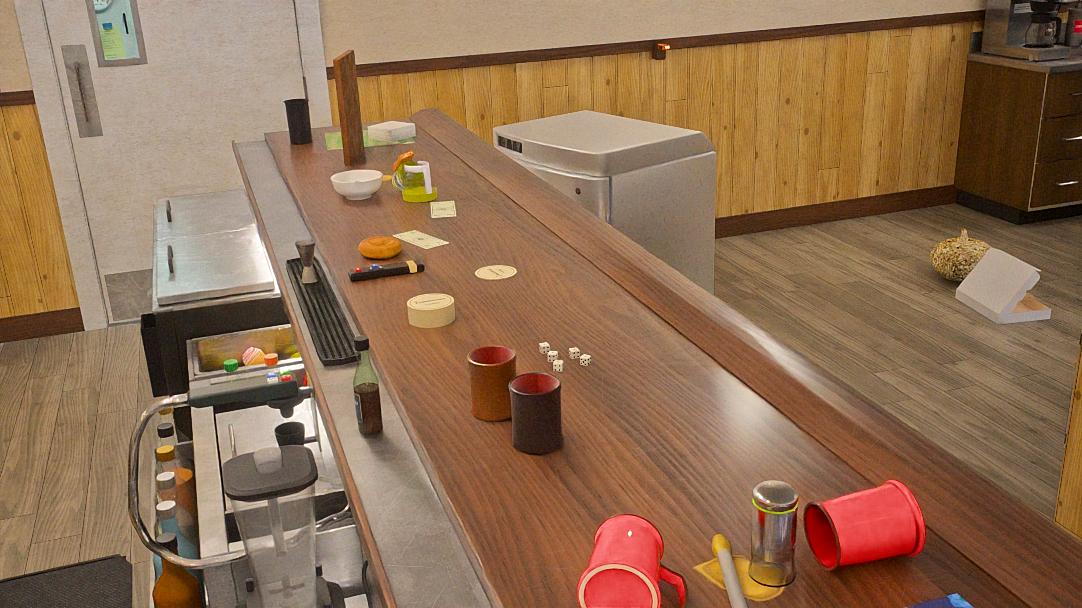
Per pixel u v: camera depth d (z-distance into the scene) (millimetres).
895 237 5976
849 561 1260
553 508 1443
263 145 3937
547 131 4327
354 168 3405
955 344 4551
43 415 4256
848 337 4667
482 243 2592
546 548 1354
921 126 6317
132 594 3104
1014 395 4078
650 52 5601
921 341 4595
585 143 4083
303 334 2153
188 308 2905
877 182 6346
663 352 1924
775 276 5449
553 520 1415
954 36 6183
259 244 3313
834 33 5905
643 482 1498
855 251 5774
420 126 3997
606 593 1186
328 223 2814
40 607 3060
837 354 4500
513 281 2321
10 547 3368
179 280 3013
